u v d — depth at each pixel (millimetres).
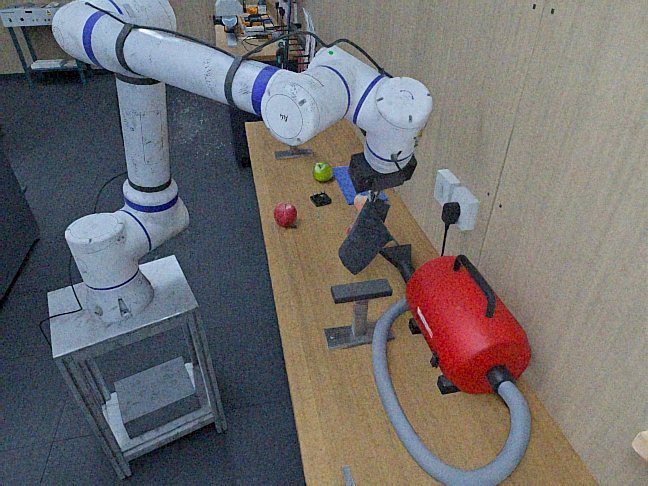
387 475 786
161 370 1767
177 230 1453
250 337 2238
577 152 728
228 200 3346
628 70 616
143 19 991
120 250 1272
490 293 817
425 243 1356
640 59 596
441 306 892
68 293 1455
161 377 1740
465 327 831
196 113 4880
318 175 1640
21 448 1766
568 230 770
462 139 1094
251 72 734
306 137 695
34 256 2785
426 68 1244
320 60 787
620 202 656
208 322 2323
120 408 1629
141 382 1721
